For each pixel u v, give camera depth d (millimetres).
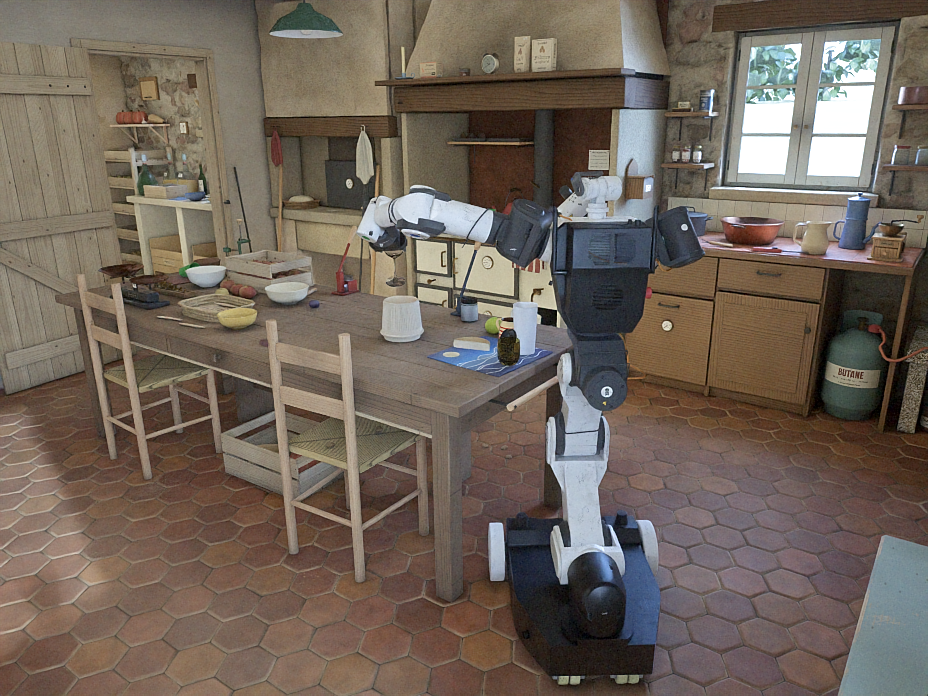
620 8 3848
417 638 2222
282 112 5420
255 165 5587
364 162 4933
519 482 3175
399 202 1872
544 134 4717
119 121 7731
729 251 3810
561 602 2122
